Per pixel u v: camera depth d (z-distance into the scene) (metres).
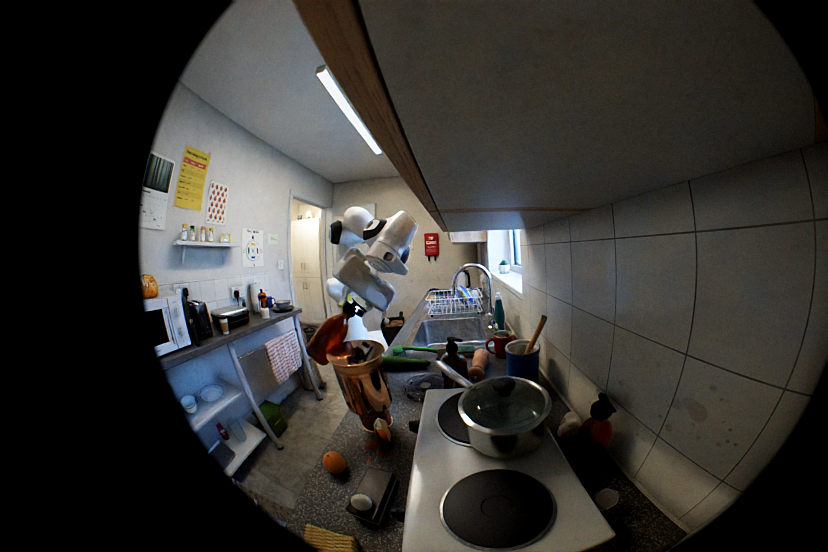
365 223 0.710
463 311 1.430
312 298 2.862
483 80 0.066
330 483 0.125
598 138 0.112
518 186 0.219
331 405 1.135
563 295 0.502
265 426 0.415
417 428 0.320
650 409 0.193
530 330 0.754
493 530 0.085
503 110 0.088
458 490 0.158
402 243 0.546
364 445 0.267
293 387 1.129
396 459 0.252
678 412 0.144
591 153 0.134
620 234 0.301
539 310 0.663
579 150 0.131
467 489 0.161
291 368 0.947
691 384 0.142
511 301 1.033
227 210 0.703
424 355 0.769
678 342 0.180
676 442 0.122
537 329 0.491
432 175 0.170
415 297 2.619
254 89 0.482
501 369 0.663
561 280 0.512
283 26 0.254
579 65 0.056
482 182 0.200
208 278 0.486
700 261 0.162
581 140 0.116
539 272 0.658
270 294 1.184
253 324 0.697
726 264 0.127
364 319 2.339
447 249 2.720
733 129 0.061
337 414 1.052
